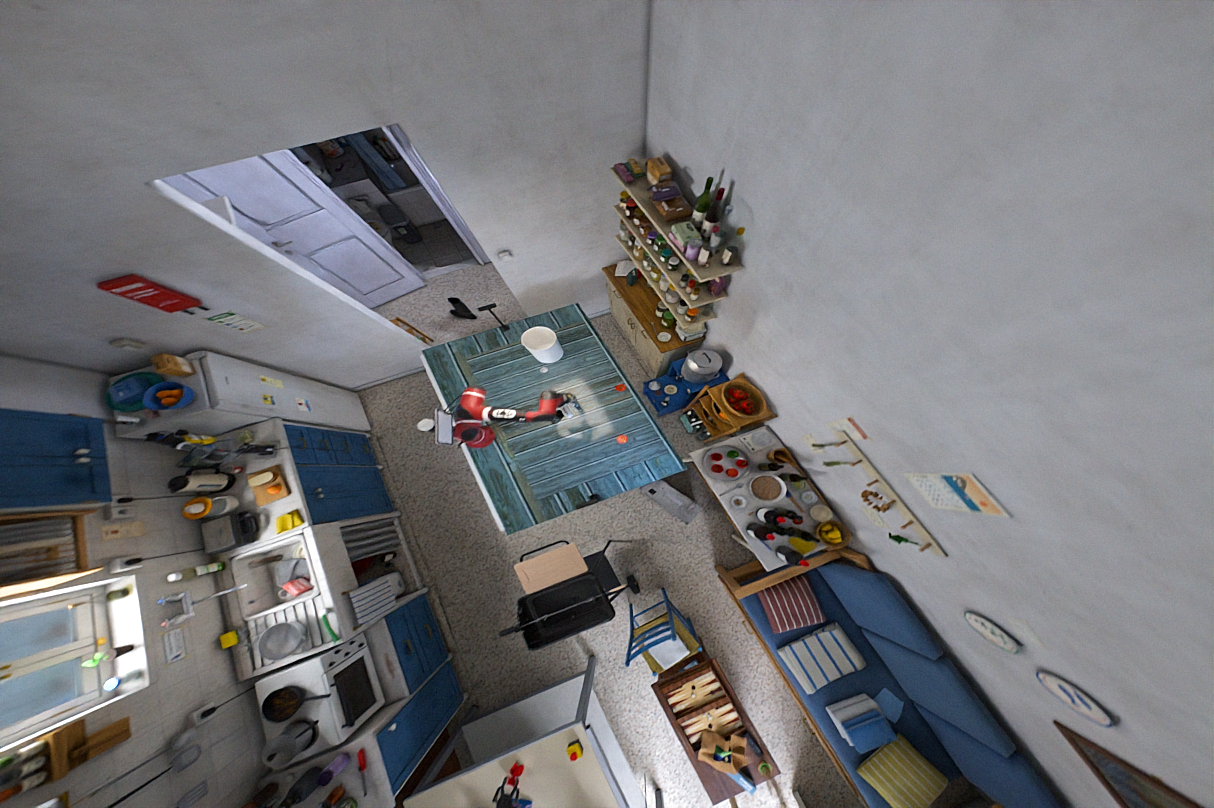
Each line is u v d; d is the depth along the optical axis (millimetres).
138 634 1612
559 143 1661
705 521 2882
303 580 2100
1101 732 1233
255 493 2110
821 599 2331
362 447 2915
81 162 1157
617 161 1868
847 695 2164
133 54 984
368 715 1906
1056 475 911
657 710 2478
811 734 2308
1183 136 510
